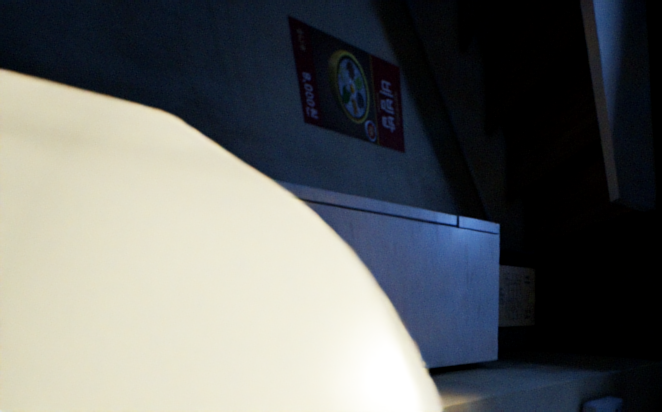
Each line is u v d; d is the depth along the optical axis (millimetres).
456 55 1438
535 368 1325
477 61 1498
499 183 1751
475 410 816
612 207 1400
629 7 954
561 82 1838
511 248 1925
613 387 1189
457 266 1139
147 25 959
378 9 1263
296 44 1155
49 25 867
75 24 889
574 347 1898
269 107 1164
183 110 1048
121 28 934
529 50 1267
